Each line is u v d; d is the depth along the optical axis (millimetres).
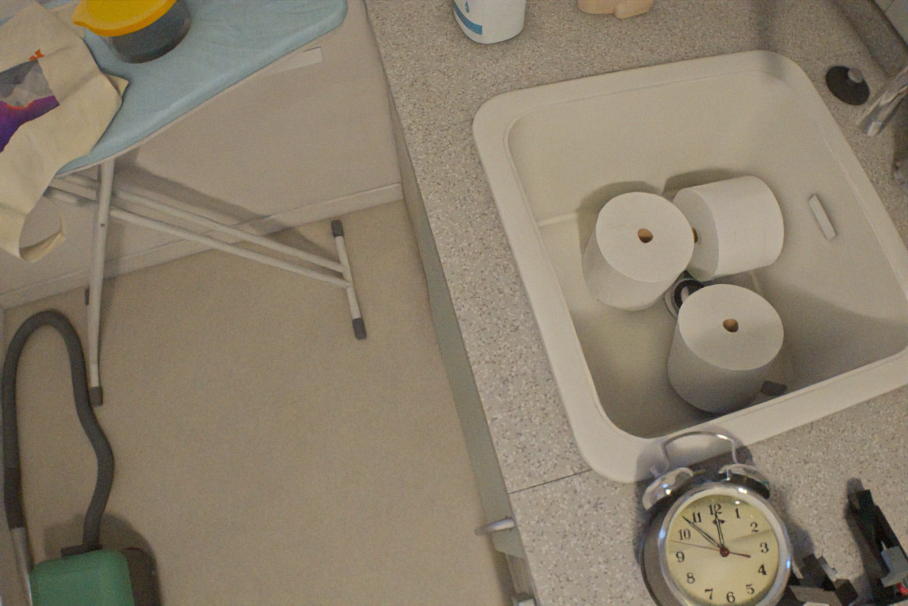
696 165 832
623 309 813
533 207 826
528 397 544
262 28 733
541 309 565
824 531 494
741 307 702
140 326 1534
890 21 651
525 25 698
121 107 696
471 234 601
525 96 651
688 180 865
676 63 669
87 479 1394
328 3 746
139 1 665
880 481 507
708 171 844
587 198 841
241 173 1368
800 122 664
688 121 732
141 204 1067
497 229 602
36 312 1553
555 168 756
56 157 642
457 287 582
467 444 1262
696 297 720
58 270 1488
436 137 642
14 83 667
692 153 801
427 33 695
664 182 853
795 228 722
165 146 1207
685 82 663
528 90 654
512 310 573
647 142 753
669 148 777
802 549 490
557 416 538
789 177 709
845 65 681
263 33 730
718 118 741
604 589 485
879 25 660
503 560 1327
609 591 484
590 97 654
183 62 718
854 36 700
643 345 800
